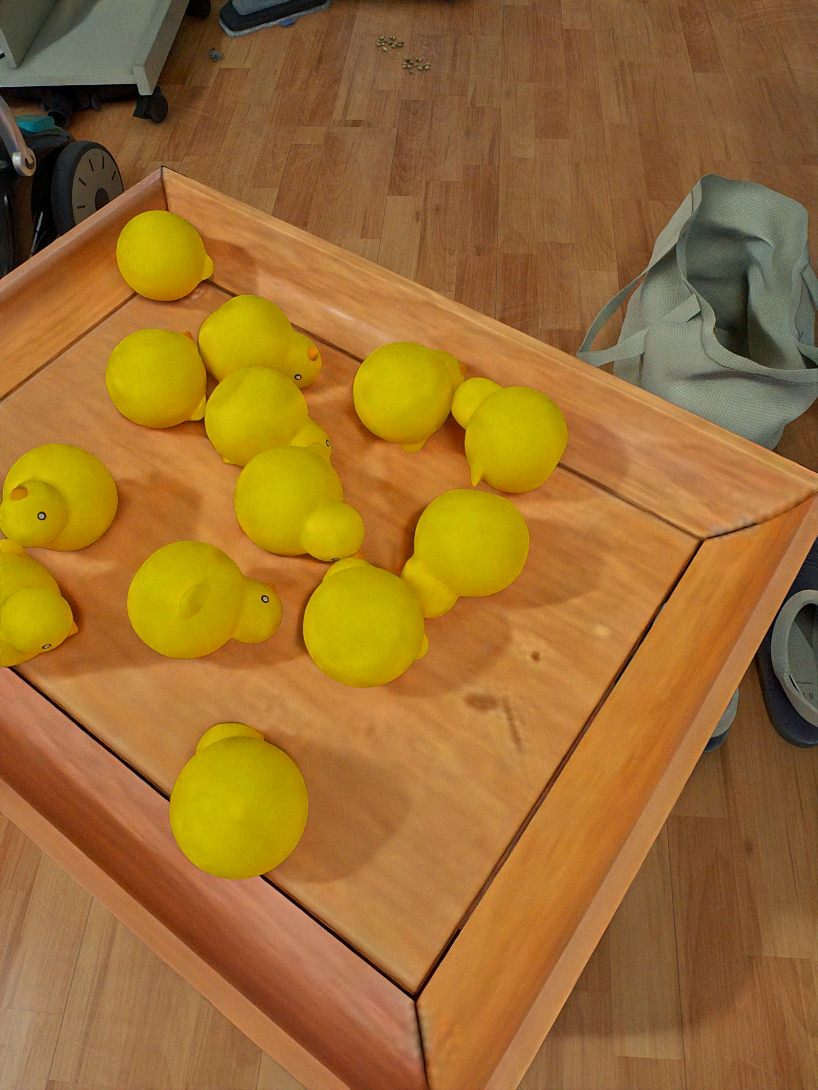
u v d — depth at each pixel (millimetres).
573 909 316
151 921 308
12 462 471
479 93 1563
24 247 1140
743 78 1583
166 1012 746
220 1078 717
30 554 437
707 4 1749
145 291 514
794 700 830
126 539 441
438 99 1554
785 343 1054
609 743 372
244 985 301
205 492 456
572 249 1309
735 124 1496
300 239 521
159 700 391
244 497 397
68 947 777
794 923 776
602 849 330
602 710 384
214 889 339
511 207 1370
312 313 527
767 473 421
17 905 798
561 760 372
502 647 403
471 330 481
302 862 350
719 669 360
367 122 1516
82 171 1197
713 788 847
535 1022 287
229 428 424
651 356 962
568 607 414
